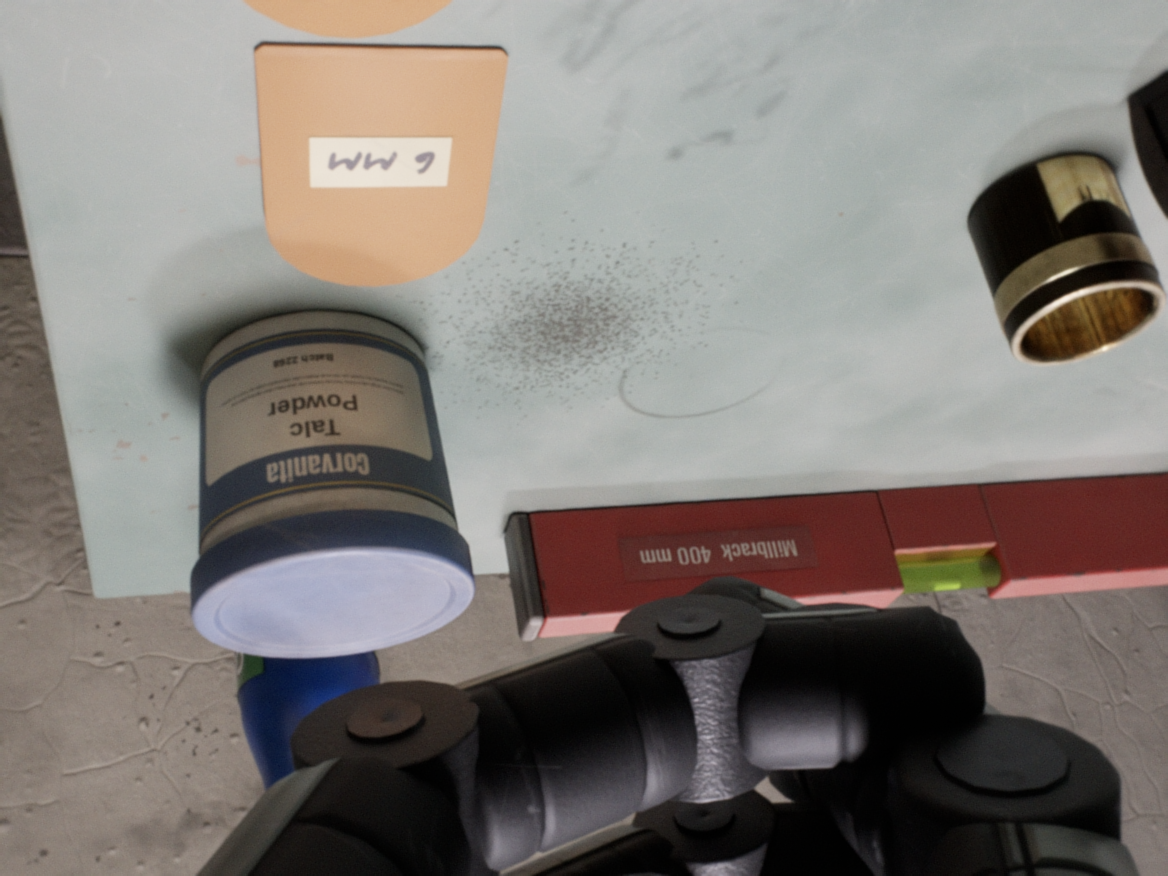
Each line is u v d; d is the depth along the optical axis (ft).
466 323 1.408
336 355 1.313
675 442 1.747
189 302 1.295
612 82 1.122
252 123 1.094
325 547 1.200
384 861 0.344
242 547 1.217
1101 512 2.076
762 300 1.470
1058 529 2.044
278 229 1.194
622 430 1.690
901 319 1.561
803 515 1.955
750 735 0.437
